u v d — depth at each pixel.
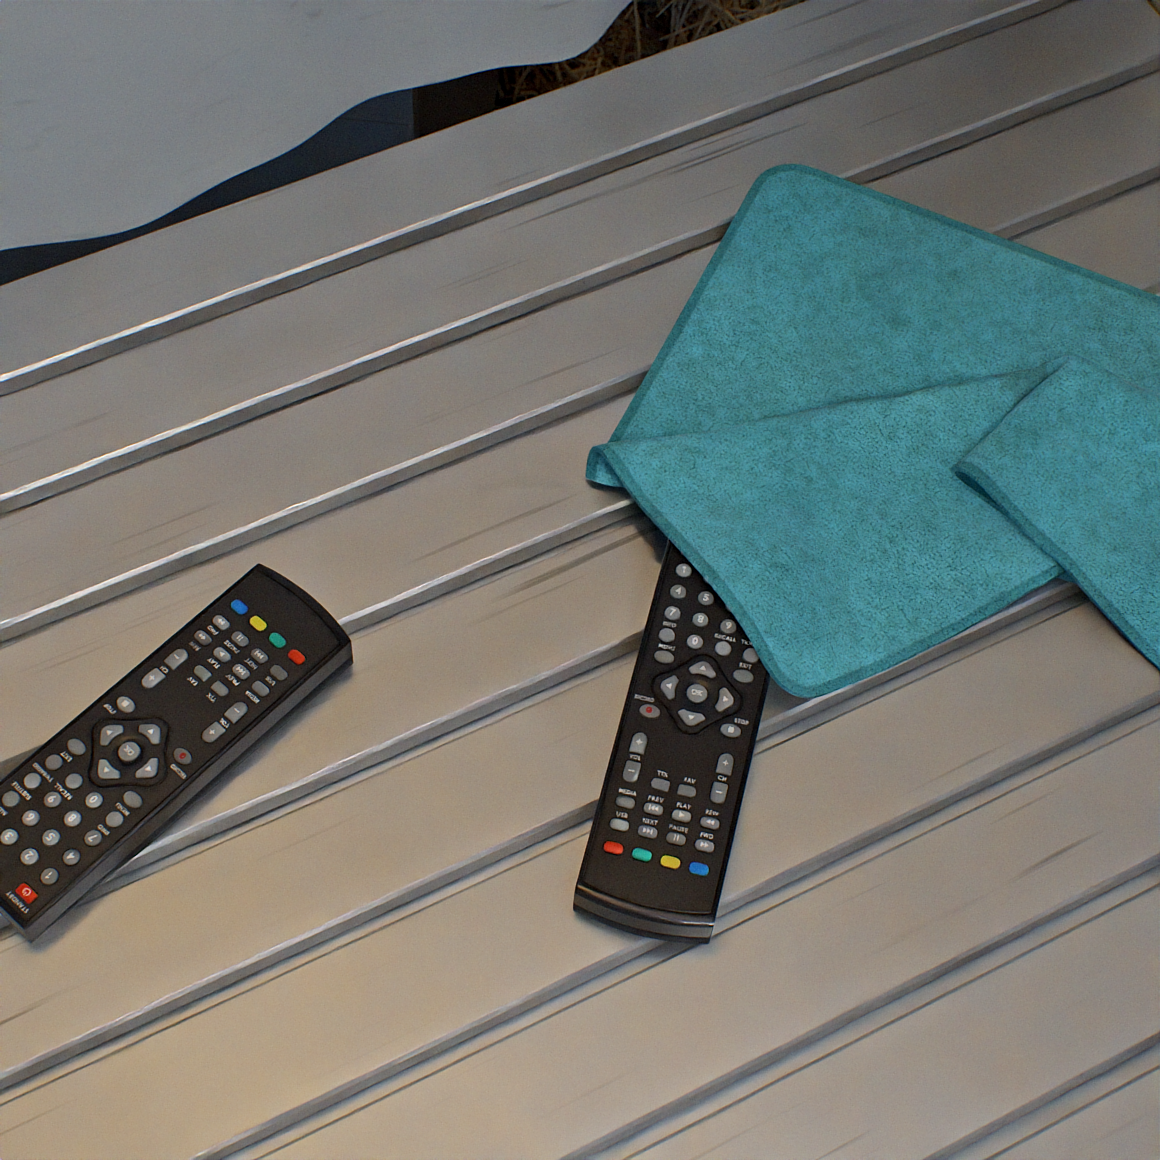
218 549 0.826
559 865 0.754
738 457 0.830
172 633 0.797
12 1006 0.719
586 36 0.959
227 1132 0.699
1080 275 0.904
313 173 1.357
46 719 0.776
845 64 0.968
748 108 0.954
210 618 0.777
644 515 0.848
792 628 0.785
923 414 0.851
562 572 0.818
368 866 0.751
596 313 0.886
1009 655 0.807
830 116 0.951
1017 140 0.948
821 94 0.974
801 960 0.738
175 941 0.733
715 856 0.735
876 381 0.869
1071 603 0.834
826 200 0.921
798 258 0.903
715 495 0.819
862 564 0.814
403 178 0.921
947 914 0.750
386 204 0.913
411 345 0.877
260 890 0.744
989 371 0.875
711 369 0.870
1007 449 0.832
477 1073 0.713
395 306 0.884
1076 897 0.756
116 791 0.739
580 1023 0.723
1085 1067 0.722
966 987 0.736
